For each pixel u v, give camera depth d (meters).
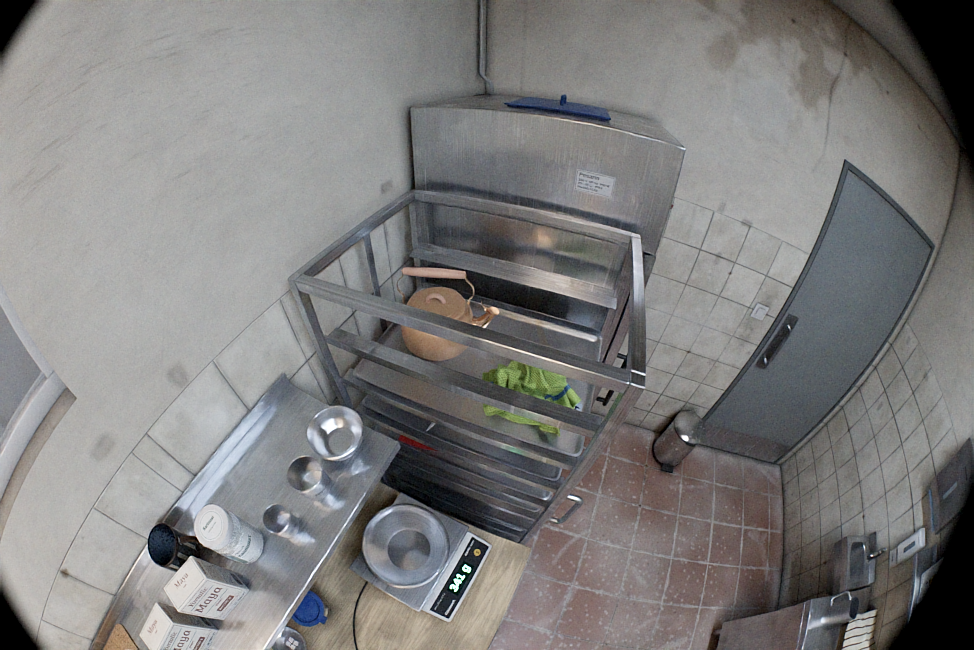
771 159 0.836
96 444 0.270
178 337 0.427
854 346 0.939
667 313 1.526
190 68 0.277
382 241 0.942
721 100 0.822
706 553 1.362
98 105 0.167
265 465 0.561
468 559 0.808
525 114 0.701
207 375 0.500
